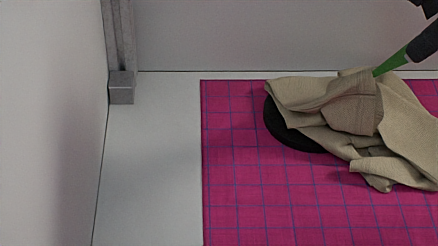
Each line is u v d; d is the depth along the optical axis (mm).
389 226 855
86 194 787
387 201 883
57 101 618
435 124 953
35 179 530
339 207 874
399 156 935
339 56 1050
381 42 1033
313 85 1004
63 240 647
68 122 672
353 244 834
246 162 925
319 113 939
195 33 1008
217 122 980
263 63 1056
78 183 731
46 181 570
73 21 706
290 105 961
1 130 436
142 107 1000
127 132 962
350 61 1059
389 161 904
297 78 1011
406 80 1057
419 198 889
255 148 945
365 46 1038
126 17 935
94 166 853
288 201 879
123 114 989
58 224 622
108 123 974
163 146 945
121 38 973
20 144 484
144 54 1035
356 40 1028
